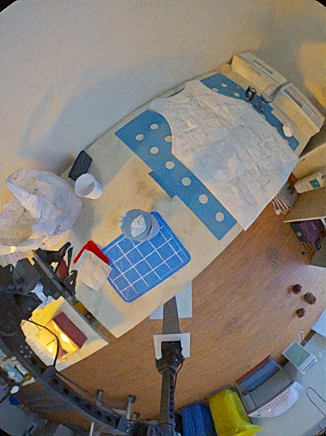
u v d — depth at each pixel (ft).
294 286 4.023
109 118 1.771
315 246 4.179
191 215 1.822
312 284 4.131
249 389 3.482
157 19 0.708
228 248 4.250
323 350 2.618
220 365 3.942
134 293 1.747
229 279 4.187
